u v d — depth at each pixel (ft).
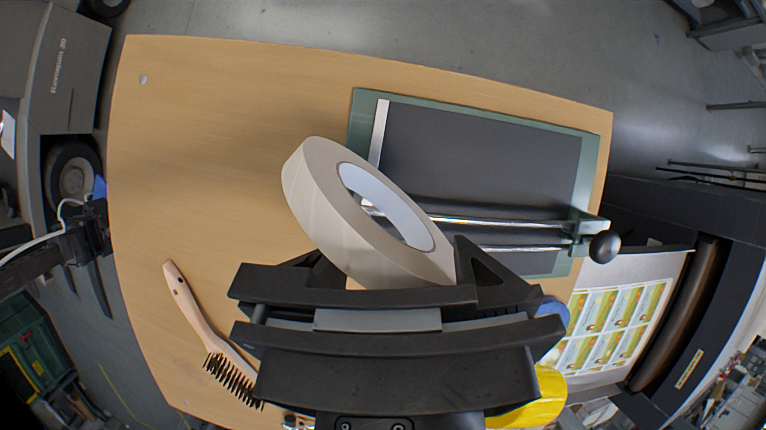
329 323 0.237
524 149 1.094
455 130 1.053
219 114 0.989
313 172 0.407
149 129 0.935
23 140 1.395
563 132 1.127
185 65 0.960
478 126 1.065
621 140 4.737
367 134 1.014
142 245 0.921
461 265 0.380
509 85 1.152
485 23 4.297
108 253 1.101
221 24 3.717
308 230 0.362
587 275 1.703
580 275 1.707
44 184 1.843
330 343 0.210
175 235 0.954
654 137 4.915
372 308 0.250
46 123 1.849
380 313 0.249
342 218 0.352
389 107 1.019
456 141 1.054
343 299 0.257
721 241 1.720
